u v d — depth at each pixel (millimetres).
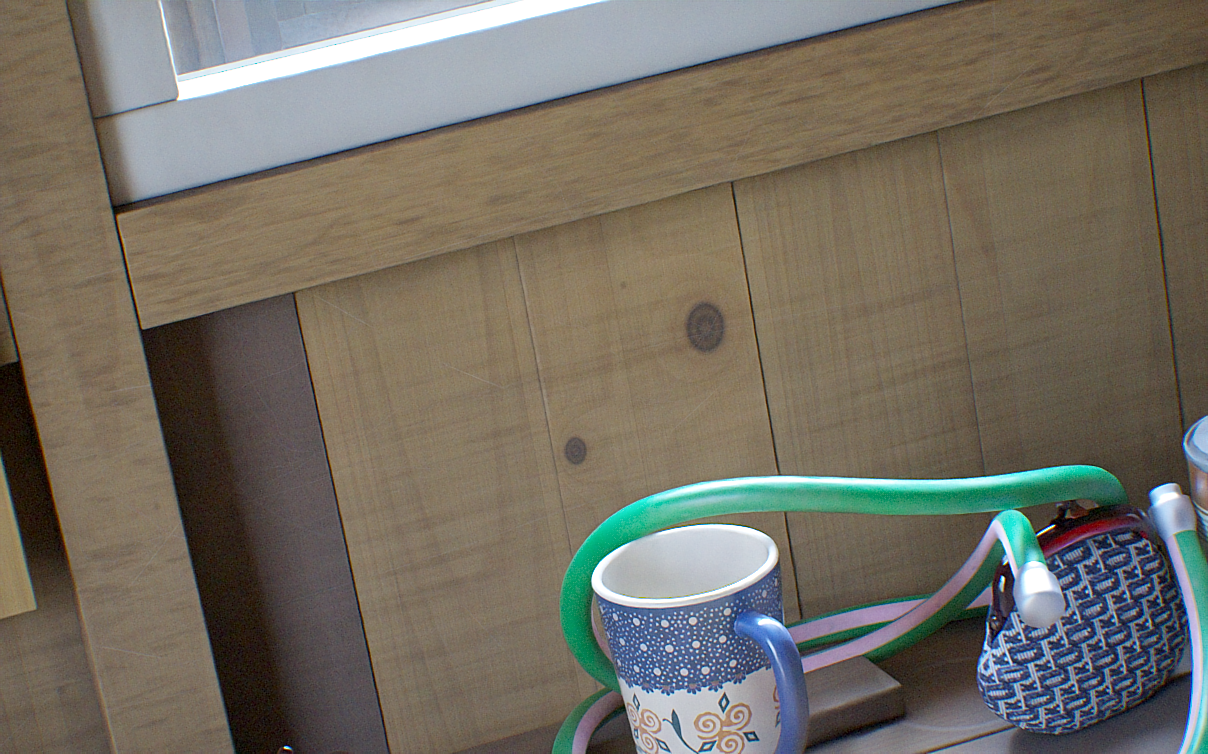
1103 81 1769
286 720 1782
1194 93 1832
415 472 1765
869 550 1853
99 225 1638
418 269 1734
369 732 1797
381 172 1672
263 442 1735
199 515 1736
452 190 1685
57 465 1666
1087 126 1818
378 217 1678
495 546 1789
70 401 1658
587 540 1619
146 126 1644
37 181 1624
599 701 1715
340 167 1665
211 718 1726
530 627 1808
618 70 1704
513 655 1810
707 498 1575
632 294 1770
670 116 1706
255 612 1760
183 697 1718
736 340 1794
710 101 1710
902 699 1711
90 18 1621
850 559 1851
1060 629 1641
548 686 1821
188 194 1652
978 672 1653
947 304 1825
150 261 1651
